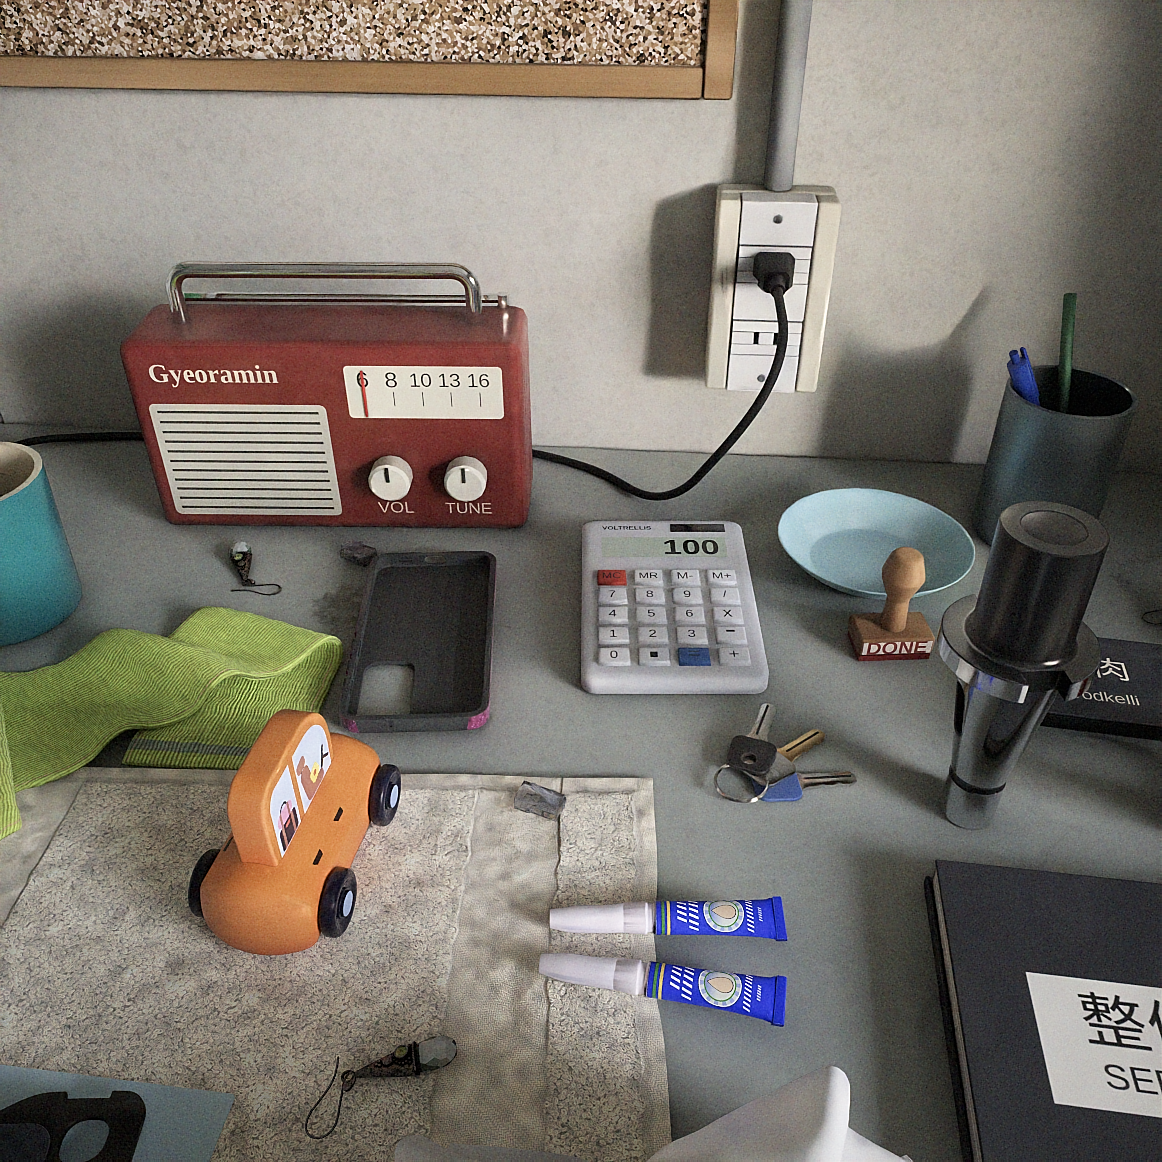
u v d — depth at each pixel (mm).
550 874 465
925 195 668
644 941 437
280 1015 410
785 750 526
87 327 774
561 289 726
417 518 688
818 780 512
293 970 426
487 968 427
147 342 624
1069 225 671
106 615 622
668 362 750
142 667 562
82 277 752
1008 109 635
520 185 687
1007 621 415
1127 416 613
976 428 759
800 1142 293
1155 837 486
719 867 473
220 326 640
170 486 677
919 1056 400
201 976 424
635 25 615
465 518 687
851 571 650
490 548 678
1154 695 543
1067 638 416
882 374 741
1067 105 631
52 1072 391
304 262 624
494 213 699
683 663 564
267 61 641
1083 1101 369
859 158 659
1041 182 658
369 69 637
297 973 425
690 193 681
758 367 697
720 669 563
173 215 719
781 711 555
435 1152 329
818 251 649
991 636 424
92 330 775
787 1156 290
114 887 459
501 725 546
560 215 696
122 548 679
